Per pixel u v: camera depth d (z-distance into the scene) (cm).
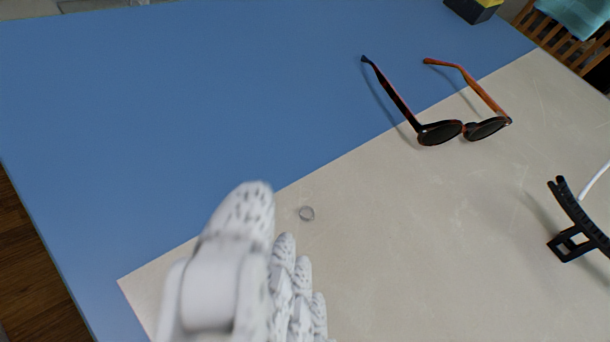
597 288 31.9
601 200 40.4
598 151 47.1
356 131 34.2
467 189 34.2
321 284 23.8
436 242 29.1
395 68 43.3
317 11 45.5
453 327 25.0
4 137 22.9
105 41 30.7
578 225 31.2
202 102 30.1
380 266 26.1
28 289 84.3
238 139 29.0
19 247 88.9
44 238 20.2
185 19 36.0
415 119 33.1
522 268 30.4
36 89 25.8
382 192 30.5
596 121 52.3
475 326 25.6
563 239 32.1
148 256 21.4
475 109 43.4
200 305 5.2
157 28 33.9
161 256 21.6
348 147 32.5
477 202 33.6
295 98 34.2
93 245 20.8
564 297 30.0
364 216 28.3
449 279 27.3
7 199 94.5
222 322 5.2
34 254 89.0
